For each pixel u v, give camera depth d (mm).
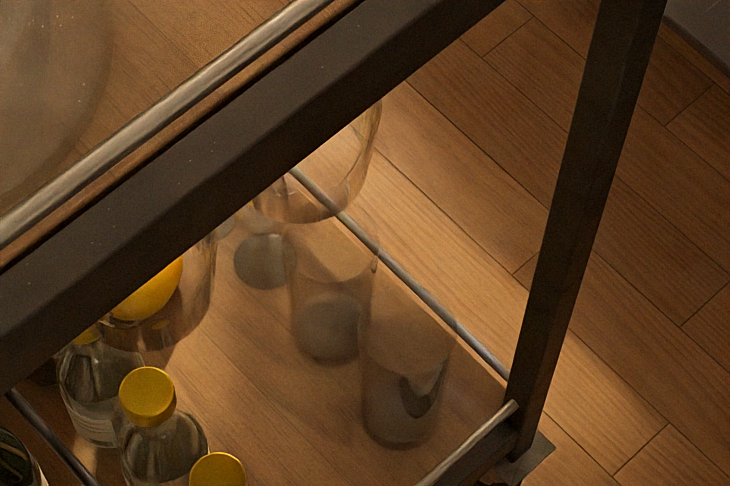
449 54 1488
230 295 1184
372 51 527
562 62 1484
